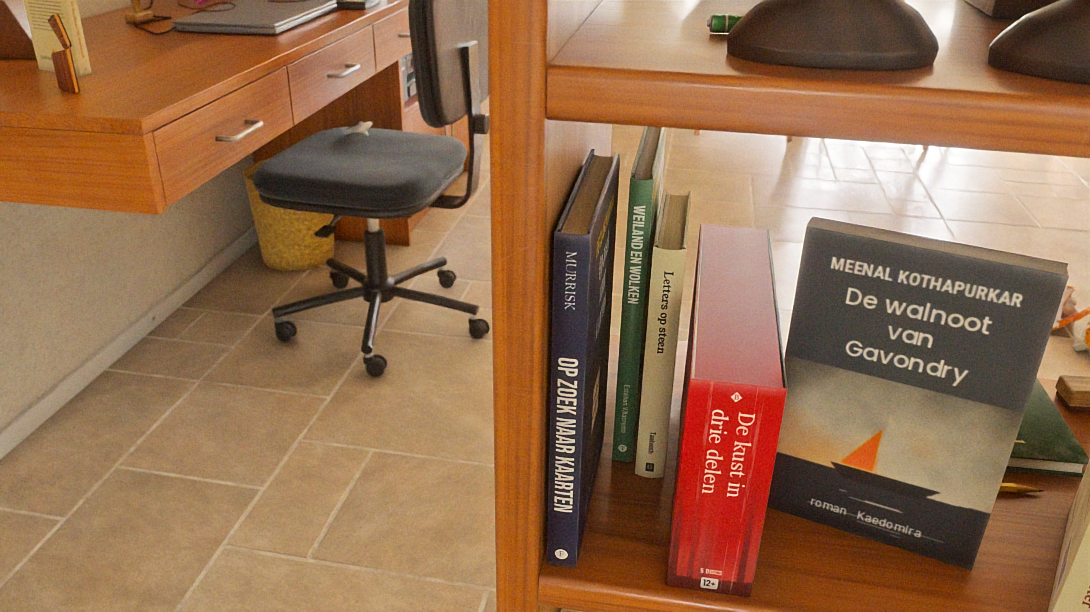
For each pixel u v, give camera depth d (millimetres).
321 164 2018
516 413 497
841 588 552
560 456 524
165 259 2306
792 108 394
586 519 605
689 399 486
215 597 1456
